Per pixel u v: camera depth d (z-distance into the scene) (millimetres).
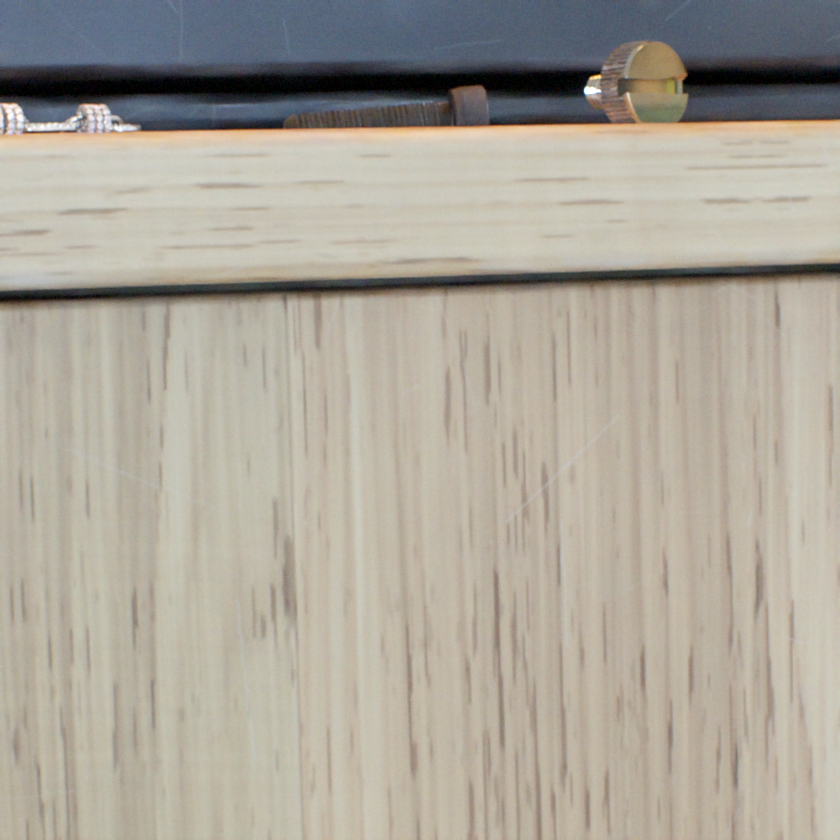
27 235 329
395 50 443
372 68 443
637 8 452
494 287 360
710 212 355
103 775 350
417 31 444
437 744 363
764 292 371
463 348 359
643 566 369
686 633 372
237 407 351
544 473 364
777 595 375
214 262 336
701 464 370
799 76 523
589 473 366
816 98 474
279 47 439
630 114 400
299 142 338
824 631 378
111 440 346
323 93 454
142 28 433
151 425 348
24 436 343
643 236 352
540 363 362
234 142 336
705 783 375
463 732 364
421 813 363
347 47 441
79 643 347
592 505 366
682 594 371
